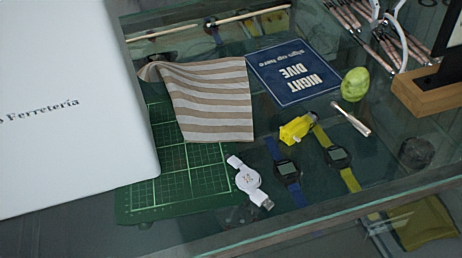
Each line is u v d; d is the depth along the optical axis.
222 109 0.602
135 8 1.095
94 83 0.396
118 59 0.384
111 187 0.516
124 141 0.465
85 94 0.402
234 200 0.489
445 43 0.511
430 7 0.756
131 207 0.496
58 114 0.411
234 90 0.637
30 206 0.499
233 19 0.782
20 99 0.385
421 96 0.549
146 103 0.632
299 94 0.617
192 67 0.690
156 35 0.768
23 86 0.376
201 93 0.623
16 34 0.339
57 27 0.344
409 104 0.569
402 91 0.577
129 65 0.477
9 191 0.471
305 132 0.555
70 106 0.408
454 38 0.514
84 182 0.496
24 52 0.352
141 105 0.504
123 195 0.510
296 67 0.664
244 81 0.650
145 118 0.515
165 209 0.489
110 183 0.510
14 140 0.419
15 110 0.393
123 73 0.397
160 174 0.528
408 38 0.691
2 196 0.473
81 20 0.346
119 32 0.455
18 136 0.417
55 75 0.377
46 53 0.359
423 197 0.507
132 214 0.488
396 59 0.647
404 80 0.575
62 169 0.469
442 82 0.560
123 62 0.392
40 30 0.342
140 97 0.531
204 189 0.505
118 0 1.039
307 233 0.486
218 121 0.585
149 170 0.513
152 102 0.632
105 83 0.400
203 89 0.632
